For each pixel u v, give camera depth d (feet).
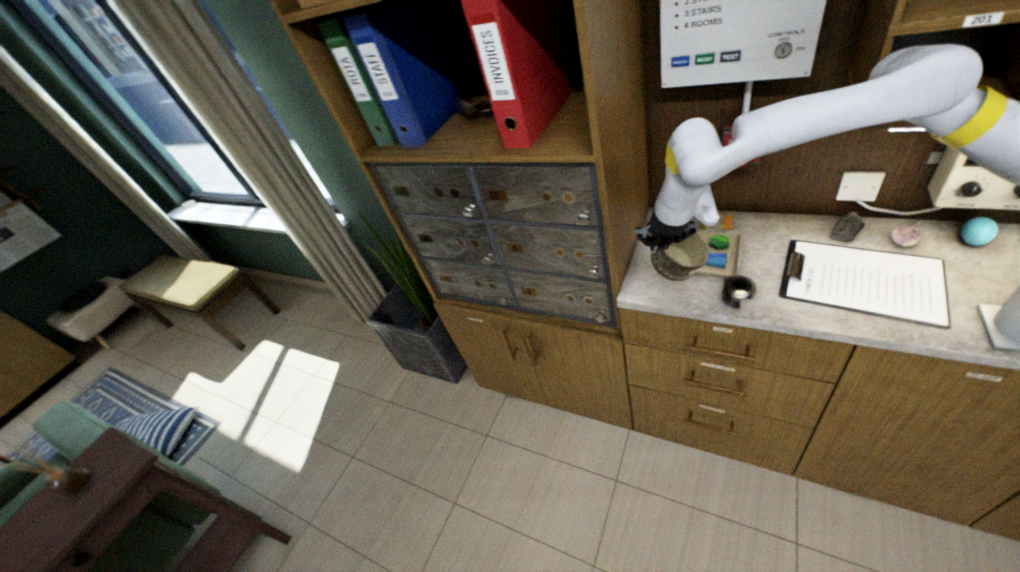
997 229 3.226
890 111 1.908
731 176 4.060
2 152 9.690
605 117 2.914
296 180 6.100
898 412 3.419
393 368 7.885
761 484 5.086
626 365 4.559
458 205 4.026
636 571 4.779
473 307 5.144
